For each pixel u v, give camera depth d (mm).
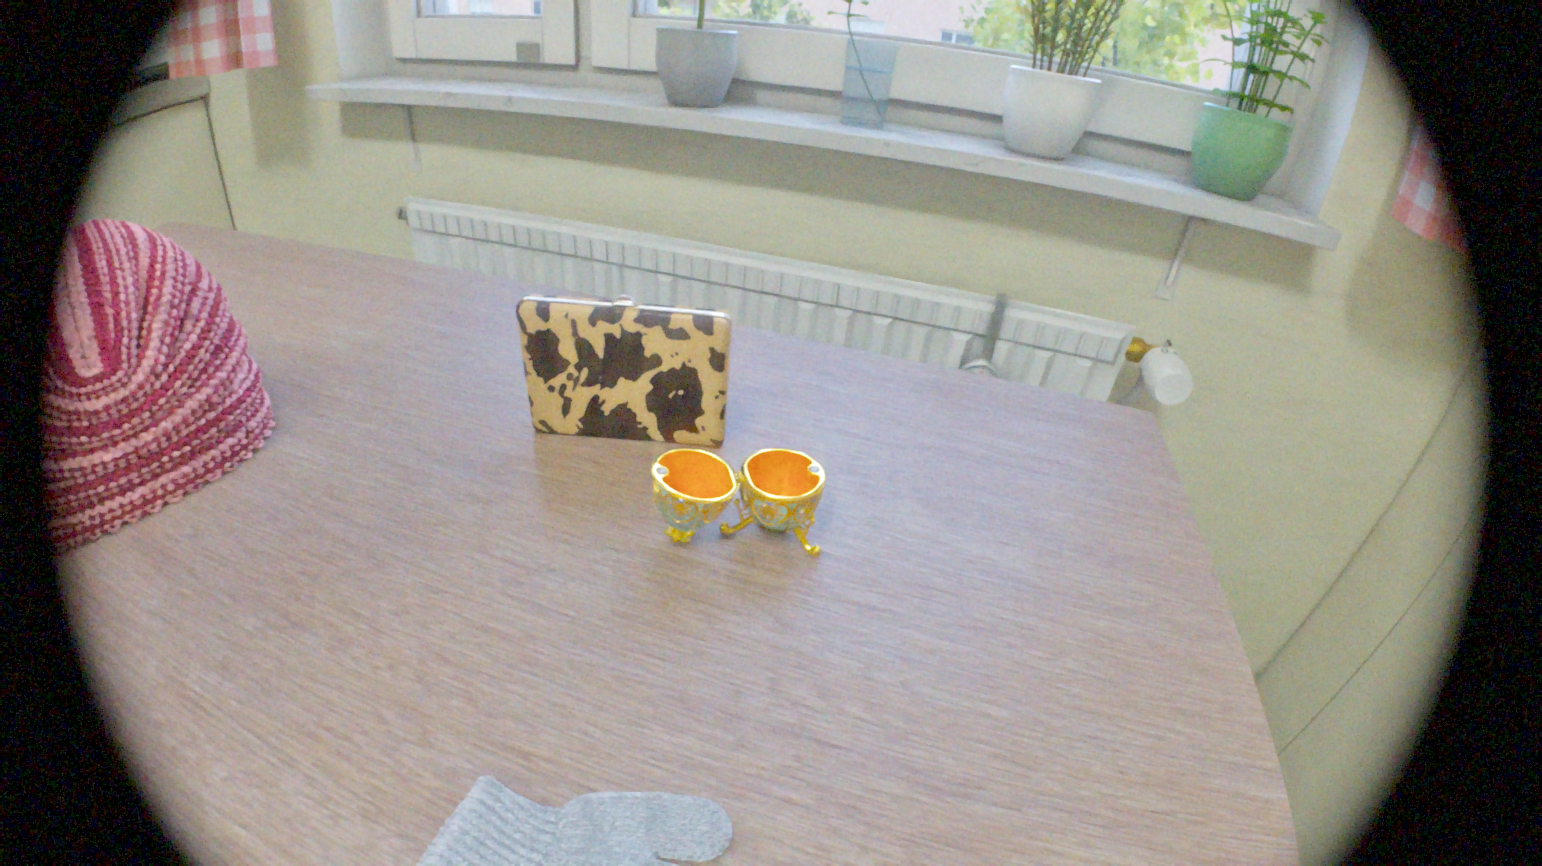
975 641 294
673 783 227
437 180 975
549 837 201
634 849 202
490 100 795
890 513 368
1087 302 785
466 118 904
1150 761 245
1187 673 284
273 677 241
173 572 277
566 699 252
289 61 935
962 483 398
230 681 236
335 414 402
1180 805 229
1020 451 434
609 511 349
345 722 231
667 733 244
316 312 526
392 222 1045
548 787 221
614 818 209
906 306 773
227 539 301
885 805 226
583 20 877
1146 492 406
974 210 770
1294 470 806
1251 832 217
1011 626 304
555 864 193
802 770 236
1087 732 256
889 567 331
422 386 440
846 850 212
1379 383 711
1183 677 282
